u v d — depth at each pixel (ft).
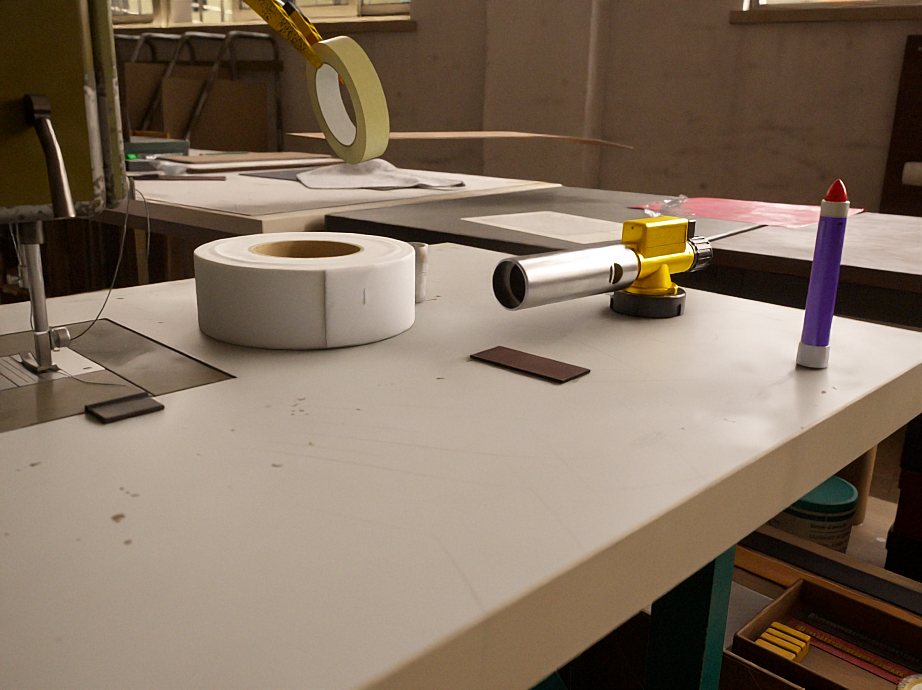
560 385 1.635
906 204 7.477
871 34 7.407
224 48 9.977
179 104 9.668
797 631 2.320
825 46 7.615
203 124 10.024
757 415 1.503
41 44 1.413
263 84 10.686
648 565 1.139
